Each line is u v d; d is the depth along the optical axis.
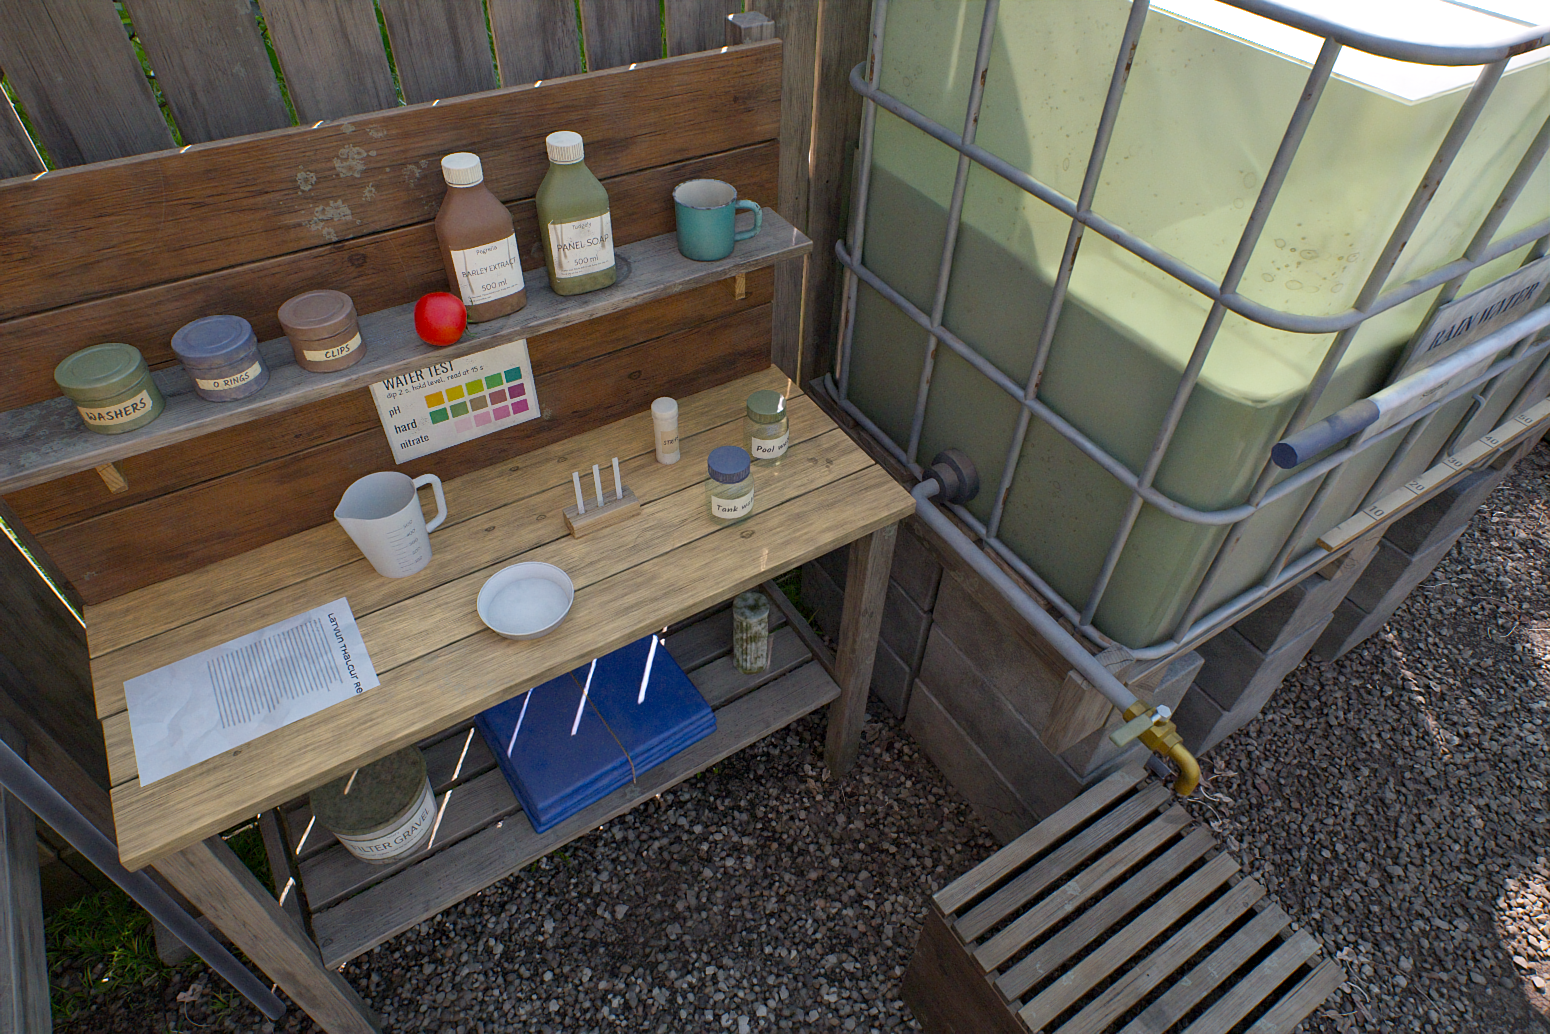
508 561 1.234
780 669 1.694
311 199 0.999
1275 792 1.902
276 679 1.090
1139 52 1.792
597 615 1.174
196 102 1.016
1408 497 1.298
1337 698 2.072
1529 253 1.107
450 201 1.009
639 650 1.628
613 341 1.340
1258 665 1.699
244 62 1.018
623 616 1.174
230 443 1.120
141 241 0.936
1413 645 2.180
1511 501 2.543
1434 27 2.327
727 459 1.241
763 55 1.187
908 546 1.690
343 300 1.020
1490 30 2.536
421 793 1.368
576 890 1.710
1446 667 2.138
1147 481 1.106
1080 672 1.204
